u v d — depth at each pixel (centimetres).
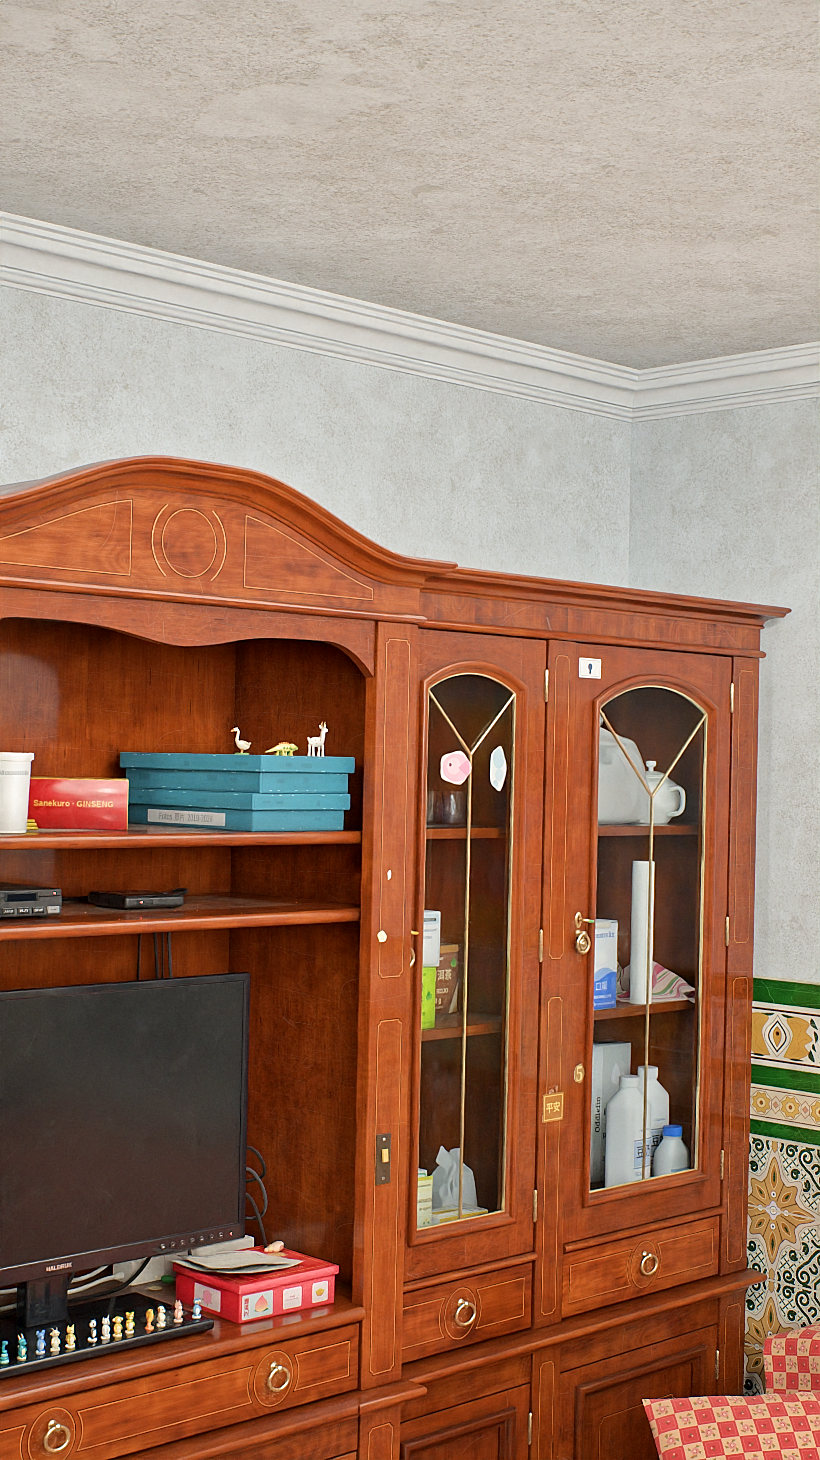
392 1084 308.8
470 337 373.3
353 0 211.4
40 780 287.8
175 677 333.0
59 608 264.6
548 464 402.7
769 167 267.1
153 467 270.6
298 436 354.2
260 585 289.0
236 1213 306.5
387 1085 308.1
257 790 296.6
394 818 308.8
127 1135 291.5
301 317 350.6
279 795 299.2
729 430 402.9
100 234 309.5
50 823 288.0
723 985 379.0
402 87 238.7
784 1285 386.5
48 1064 281.5
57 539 263.5
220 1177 304.2
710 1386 377.1
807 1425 322.4
